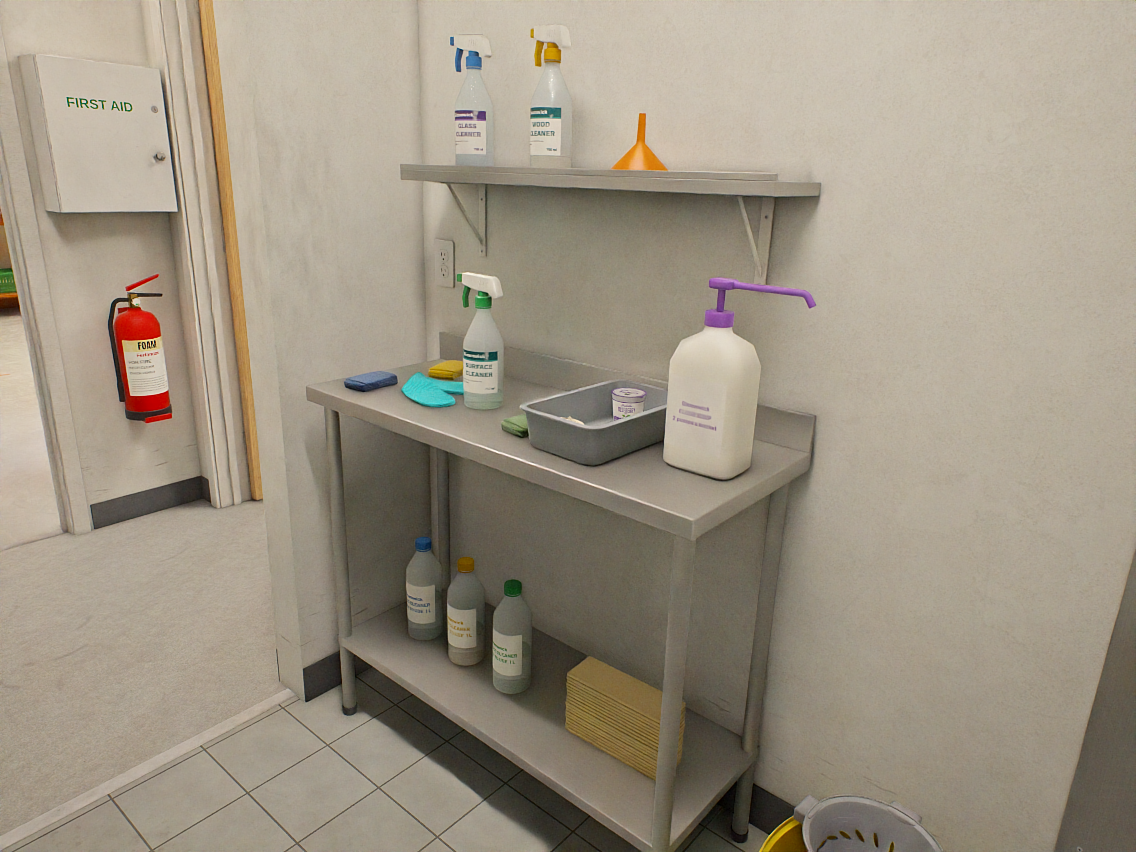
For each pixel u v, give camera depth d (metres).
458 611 1.763
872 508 1.357
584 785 1.469
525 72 1.652
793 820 1.365
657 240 1.526
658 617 1.734
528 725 1.622
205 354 2.942
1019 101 1.095
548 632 1.988
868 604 1.400
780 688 1.562
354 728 1.927
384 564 2.120
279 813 1.673
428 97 1.859
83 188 2.526
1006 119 1.109
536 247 1.736
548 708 1.674
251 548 2.810
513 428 1.423
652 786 1.471
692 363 1.228
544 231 1.711
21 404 4.363
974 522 1.252
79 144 2.492
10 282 6.652
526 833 1.638
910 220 1.218
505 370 1.849
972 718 1.323
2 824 1.635
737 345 1.208
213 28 2.675
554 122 1.491
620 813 1.408
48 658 2.169
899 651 1.381
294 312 1.750
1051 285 1.116
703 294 1.485
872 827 1.367
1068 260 1.097
